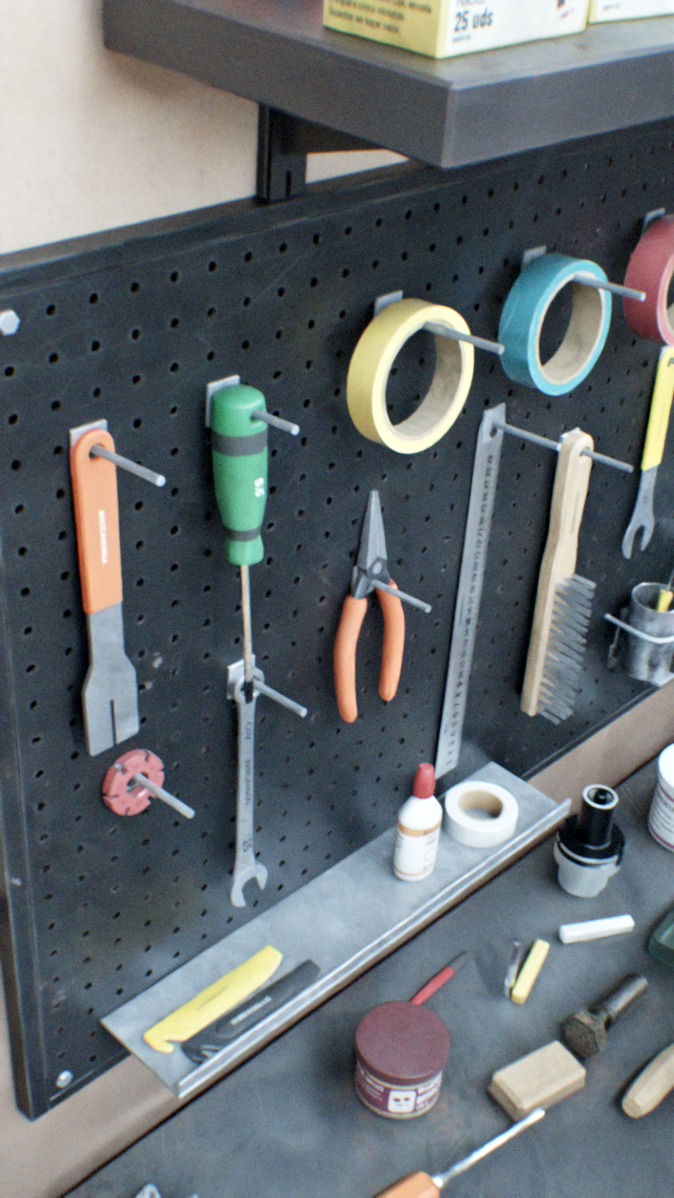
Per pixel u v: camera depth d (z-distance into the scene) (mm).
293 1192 1044
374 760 1079
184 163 710
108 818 871
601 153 941
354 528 925
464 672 1114
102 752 839
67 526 737
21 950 866
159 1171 1048
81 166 665
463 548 1036
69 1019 936
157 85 676
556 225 940
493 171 866
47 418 695
